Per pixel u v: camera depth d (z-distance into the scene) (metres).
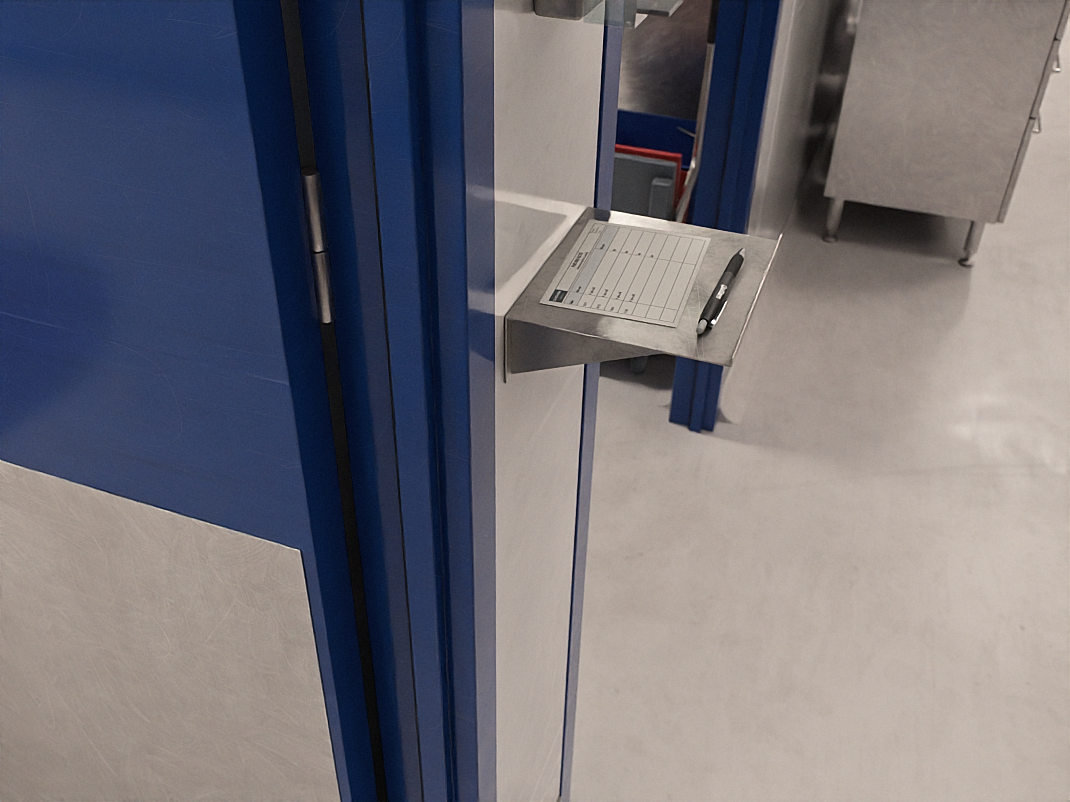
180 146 0.623
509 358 0.789
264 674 0.922
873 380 2.512
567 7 0.665
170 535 0.853
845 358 2.588
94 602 0.958
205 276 0.676
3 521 0.935
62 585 0.962
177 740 1.053
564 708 1.362
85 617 0.980
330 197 0.670
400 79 0.588
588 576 1.969
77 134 0.647
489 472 0.808
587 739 1.677
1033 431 2.360
